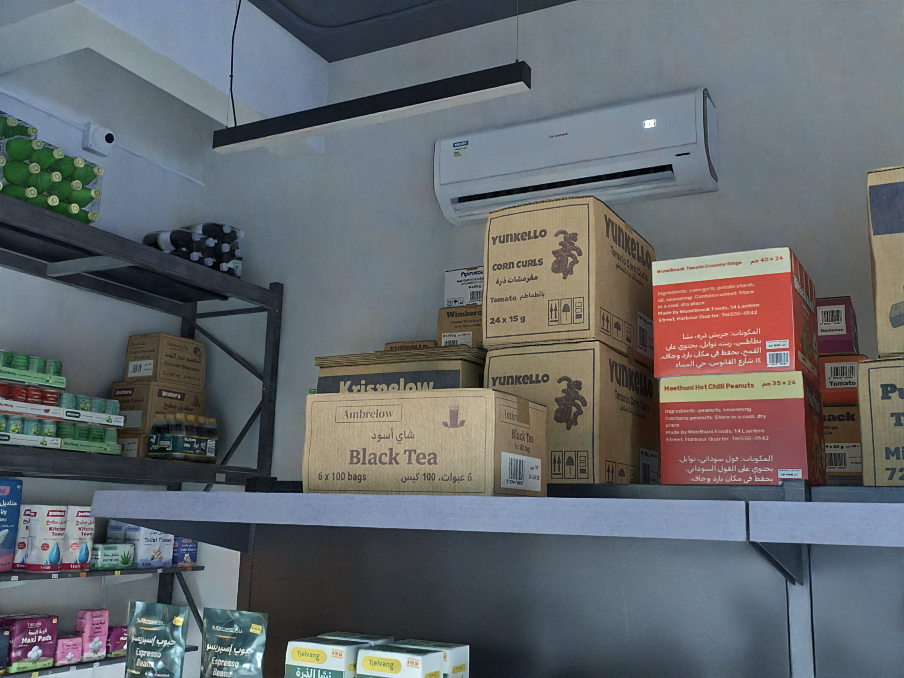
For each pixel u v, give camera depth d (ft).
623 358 5.539
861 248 10.280
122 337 13.710
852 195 10.436
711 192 11.231
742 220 10.982
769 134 11.026
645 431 5.828
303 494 4.050
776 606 4.192
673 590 4.423
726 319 5.128
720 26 11.590
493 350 5.463
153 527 4.996
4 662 10.613
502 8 12.923
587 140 11.320
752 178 11.022
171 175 14.856
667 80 11.794
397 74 13.930
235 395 14.242
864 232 10.298
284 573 5.523
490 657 4.800
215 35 12.230
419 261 13.085
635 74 12.027
